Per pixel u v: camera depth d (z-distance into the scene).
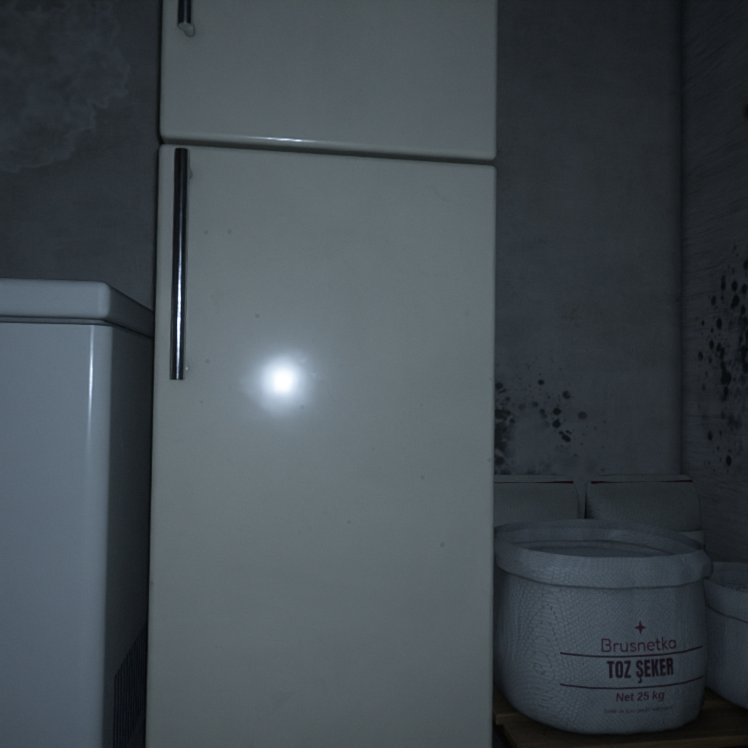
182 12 0.950
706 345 1.729
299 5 1.037
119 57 1.630
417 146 1.060
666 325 1.834
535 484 1.622
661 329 1.832
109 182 1.620
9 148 1.586
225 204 1.011
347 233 1.039
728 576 1.487
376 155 1.072
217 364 1.003
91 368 0.933
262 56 1.026
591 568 1.139
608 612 1.147
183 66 1.007
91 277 1.608
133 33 1.638
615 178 1.823
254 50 1.024
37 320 0.934
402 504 1.040
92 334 0.934
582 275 1.801
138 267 1.625
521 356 1.768
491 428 1.067
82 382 0.929
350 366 1.034
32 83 1.599
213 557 0.995
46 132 1.601
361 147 1.049
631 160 1.831
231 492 1.001
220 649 0.993
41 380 0.921
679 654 1.164
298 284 1.025
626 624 1.147
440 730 1.040
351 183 1.042
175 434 0.991
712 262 1.711
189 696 0.984
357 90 1.047
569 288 1.794
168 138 1.011
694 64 1.800
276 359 1.017
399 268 1.050
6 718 0.903
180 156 0.944
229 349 1.006
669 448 1.826
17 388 0.916
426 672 1.039
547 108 1.798
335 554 1.022
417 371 1.050
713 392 1.698
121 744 1.066
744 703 1.250
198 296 1.001
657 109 1.848
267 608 1.005
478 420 1.063
